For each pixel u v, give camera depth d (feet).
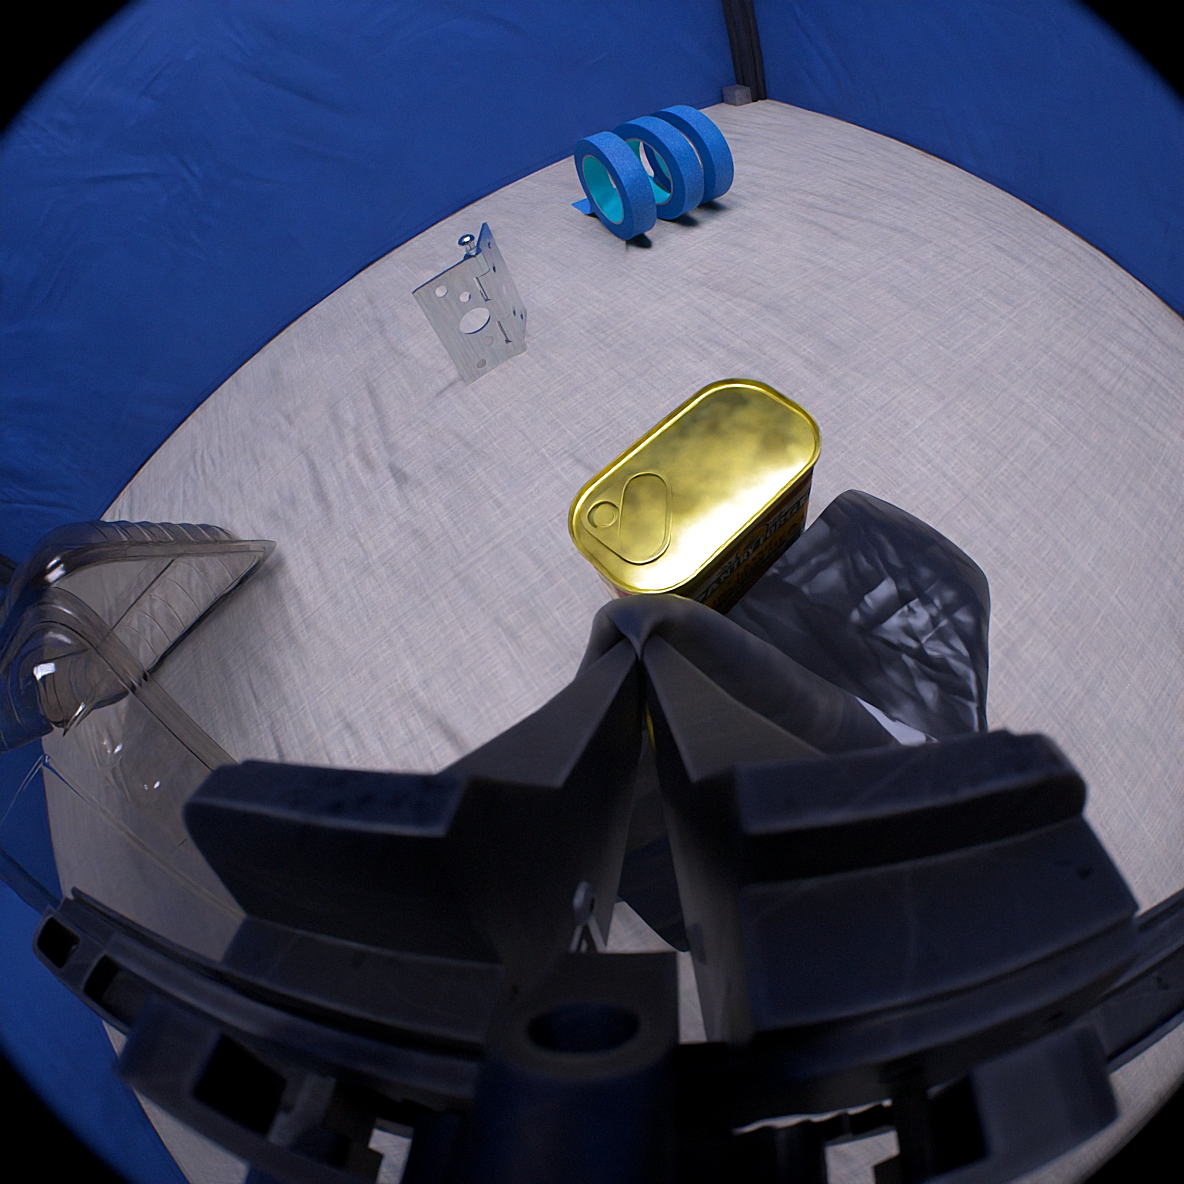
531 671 0.900
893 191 1.252
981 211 1.155
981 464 0.853
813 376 1.011
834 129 1.503
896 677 0.709
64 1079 0.422
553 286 1.315
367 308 1.525
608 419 1.076
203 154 0.968
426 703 0.921
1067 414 0.843
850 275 1.115
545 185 1.630
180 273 1.233
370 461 1.199
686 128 1.101
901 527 0.770
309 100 1.048
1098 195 0.862
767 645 0.426
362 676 0.973
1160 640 0.631
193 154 0.945
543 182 1.647
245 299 1.477
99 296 1.057
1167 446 0.746
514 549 1.002
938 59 0.946
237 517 1.268
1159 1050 0.302
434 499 1.099
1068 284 0.977
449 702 0.912
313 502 1.198
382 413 1.262
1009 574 0.767
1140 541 0.706
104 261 0.986
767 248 1.212
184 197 1.044
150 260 1.117
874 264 1.118
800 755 0.188
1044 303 0.967
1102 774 0.595
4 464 1.102
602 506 0.677
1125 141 0.606
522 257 1.420
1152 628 0.645
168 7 0.426
